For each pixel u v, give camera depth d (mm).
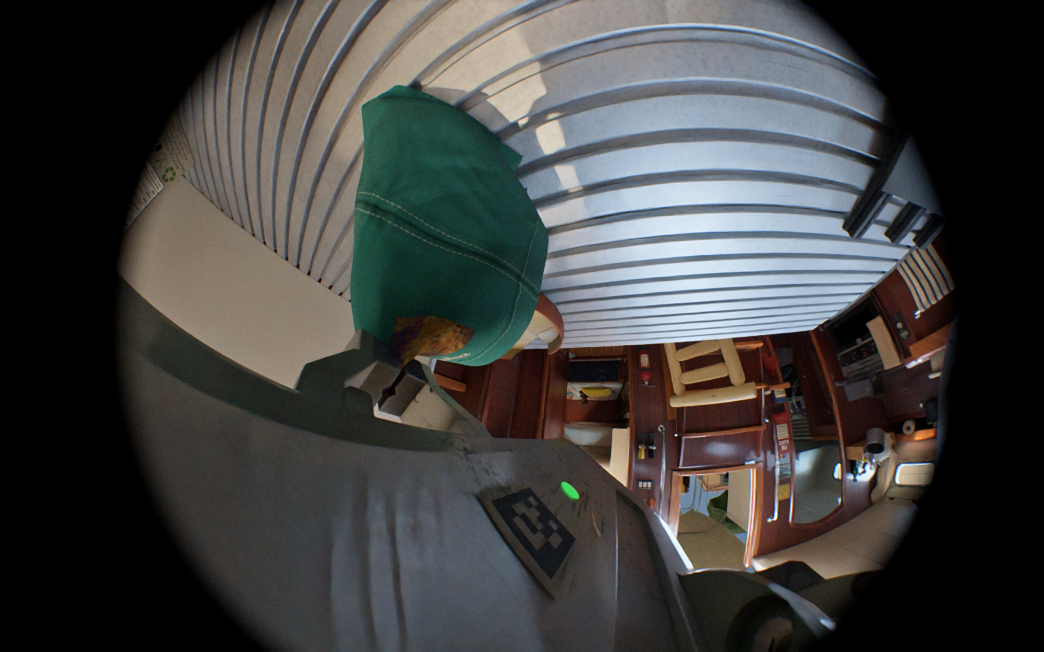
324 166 95
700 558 961
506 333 88
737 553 738
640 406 1150
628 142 94
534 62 53
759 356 745
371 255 51
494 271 83
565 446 76
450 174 66
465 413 55
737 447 711
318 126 54
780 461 515
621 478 1488
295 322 242
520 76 62
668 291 229
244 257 123
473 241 78
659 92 56
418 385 53
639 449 1012
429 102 53
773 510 387
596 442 2098
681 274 188
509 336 93
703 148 72
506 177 88
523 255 100
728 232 129
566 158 113
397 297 59
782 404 661
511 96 70
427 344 56
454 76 55
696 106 51
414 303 62
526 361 1687
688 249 155
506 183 88
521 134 94
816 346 618
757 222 99
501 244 88
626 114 71
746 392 462
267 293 180
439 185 64
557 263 213
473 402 1151
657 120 68
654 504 793
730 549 860
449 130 60
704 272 175
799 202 61
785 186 60
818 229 64
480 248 80
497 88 70
